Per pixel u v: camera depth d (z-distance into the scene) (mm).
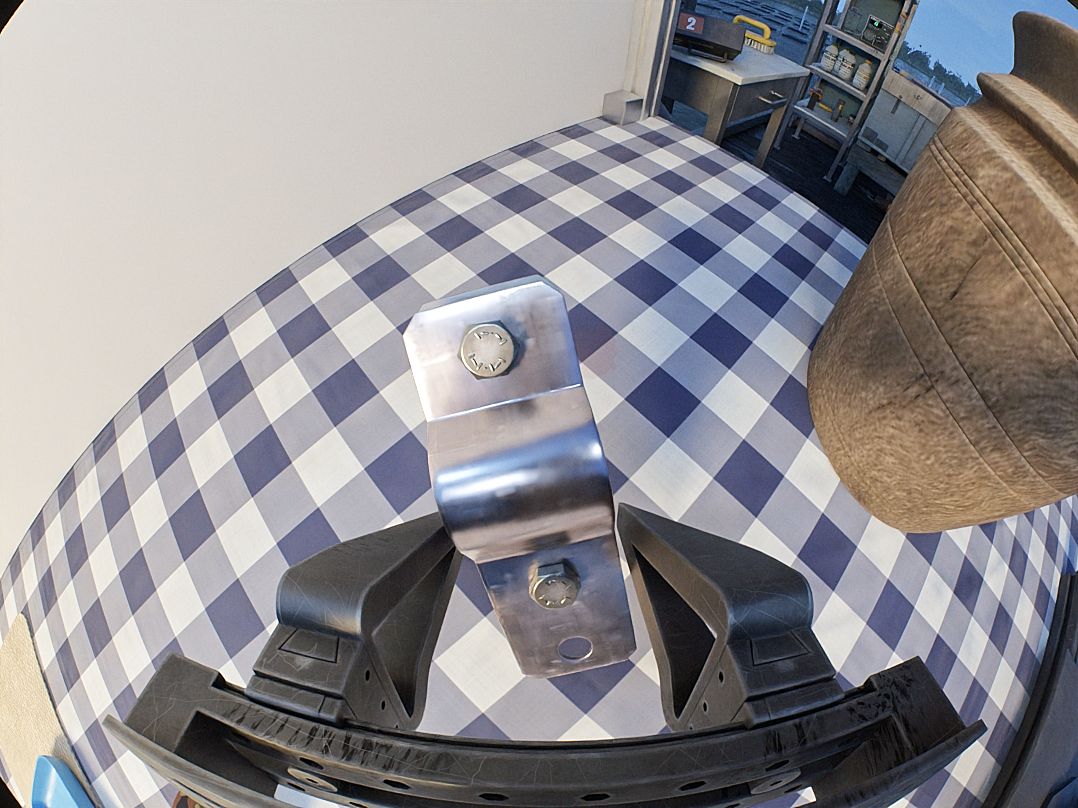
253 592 193
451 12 239
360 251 324
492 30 278
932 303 138
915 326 152
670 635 96
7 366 116
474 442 104
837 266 354
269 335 280
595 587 126
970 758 129
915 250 145
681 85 742
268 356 270
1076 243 57
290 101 212
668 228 354
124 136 128
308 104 225
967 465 139
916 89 1174
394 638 93
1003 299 98
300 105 221
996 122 81
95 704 120
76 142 98
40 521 174
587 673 190
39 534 168
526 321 106
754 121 2257
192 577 190
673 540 98
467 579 210
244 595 191
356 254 322
